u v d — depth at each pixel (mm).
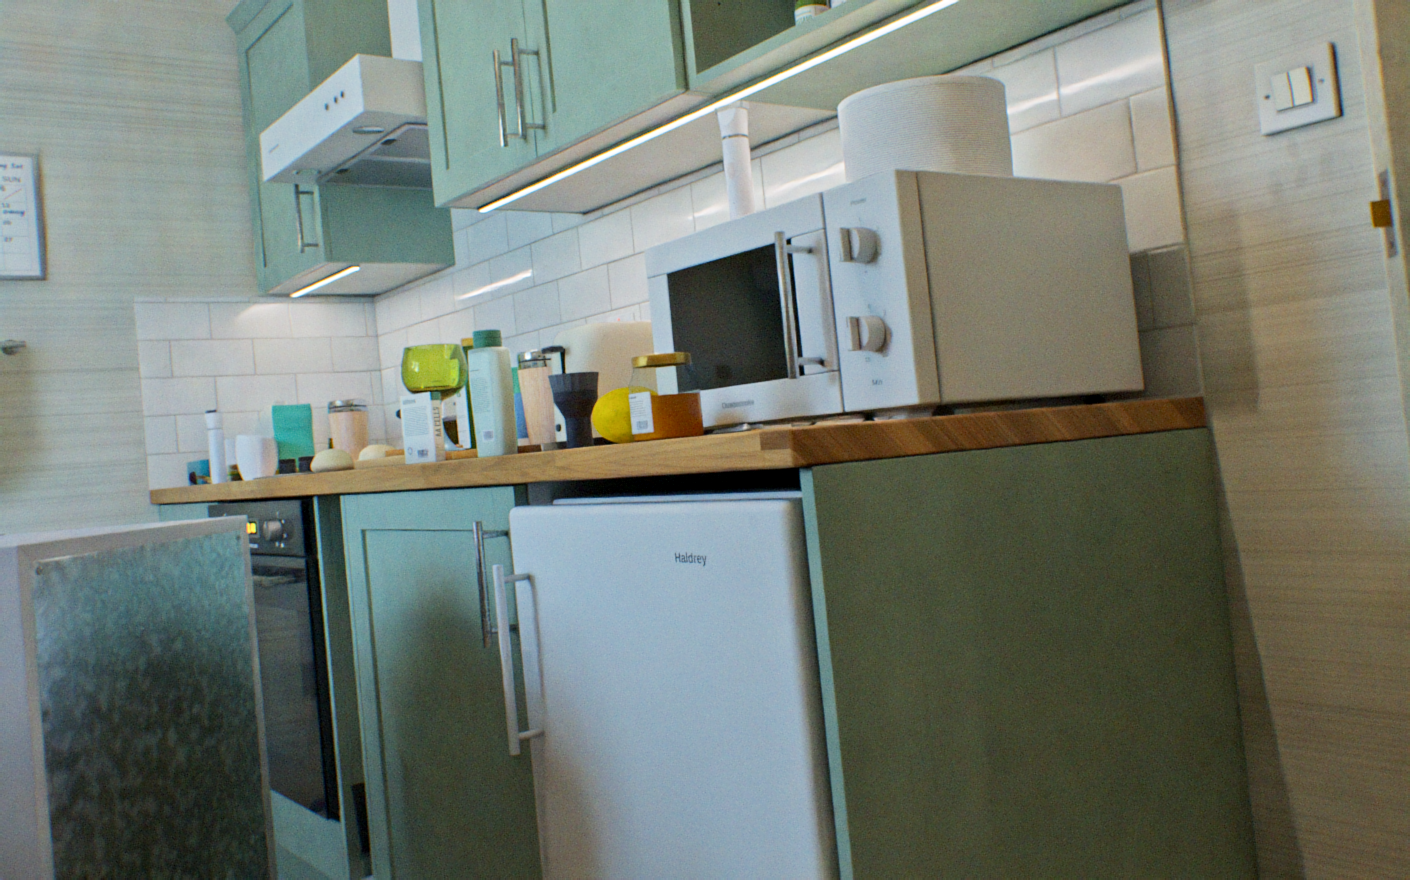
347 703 2195
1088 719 1317
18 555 1263
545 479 1493
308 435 2836
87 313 3072
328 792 2196
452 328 3092
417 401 1909
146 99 3193
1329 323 1361
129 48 3181
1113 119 1552
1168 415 1439
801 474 1148
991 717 1237
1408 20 815
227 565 1671
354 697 2203
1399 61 816
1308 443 1387
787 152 2048
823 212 1365
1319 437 1376
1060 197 1412
